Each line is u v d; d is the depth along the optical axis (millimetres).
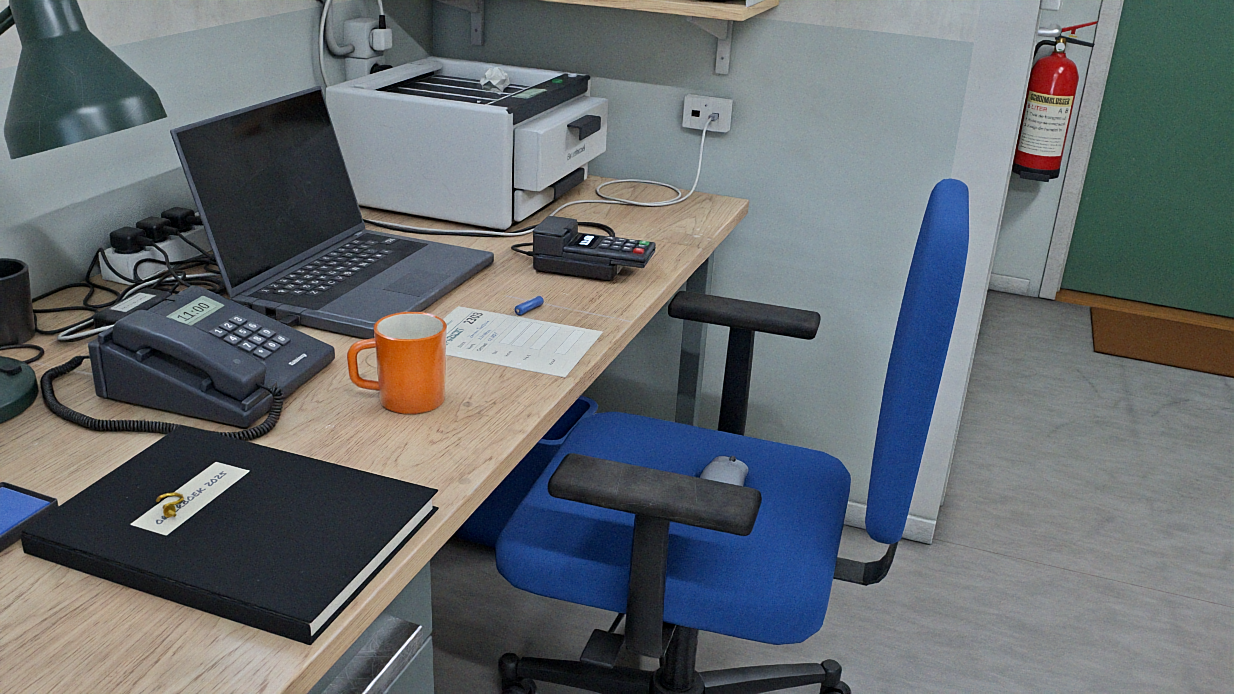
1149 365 3270
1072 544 2366
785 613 1356
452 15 2274
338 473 1052
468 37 2281
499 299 1531
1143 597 2199
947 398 2211
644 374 2440
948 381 2196
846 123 2074
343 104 1795
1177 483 2629
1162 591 2220
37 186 1413
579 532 1476
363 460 1119
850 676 1946
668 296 1630
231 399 1162
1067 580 2242
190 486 1015
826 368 2280
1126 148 3555
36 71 905
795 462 1679
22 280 1298
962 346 2159
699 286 2069
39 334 1350
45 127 896
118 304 1377
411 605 1070
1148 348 3371
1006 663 1996
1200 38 3355
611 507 1235
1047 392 3060
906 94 2014
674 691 1696
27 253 1419
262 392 1172
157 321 1182
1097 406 2995
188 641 853
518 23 2230
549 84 1900
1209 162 3480
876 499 1283
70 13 921
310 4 1890
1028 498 2533
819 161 2120
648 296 1571
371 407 1223
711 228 1871
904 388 1220
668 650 1679
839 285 2201
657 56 2154
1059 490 2573
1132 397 3059
